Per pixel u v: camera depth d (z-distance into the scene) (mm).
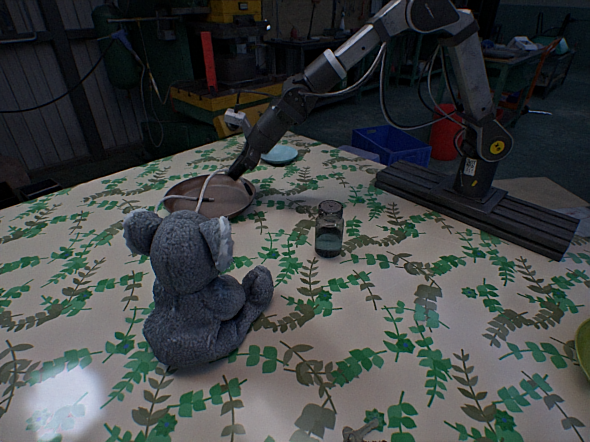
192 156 998
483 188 694
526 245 637
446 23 517
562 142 3556
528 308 518
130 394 403
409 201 788
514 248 643
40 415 380
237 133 2036
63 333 475
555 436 364
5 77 2455
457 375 426
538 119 4224
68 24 2595
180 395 403
